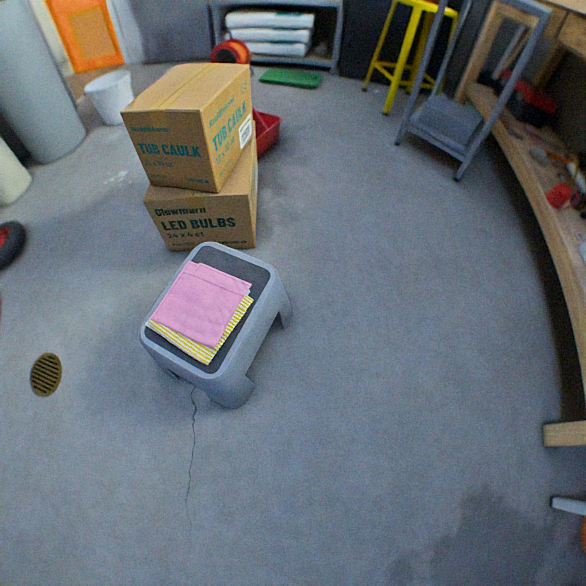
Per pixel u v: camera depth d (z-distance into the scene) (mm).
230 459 612
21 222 990
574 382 669
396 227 961
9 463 538
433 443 623
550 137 985
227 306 550
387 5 1122
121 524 509
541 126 1033
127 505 536
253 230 836
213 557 489
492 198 1077
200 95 504
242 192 686
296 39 1468
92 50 1839
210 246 639
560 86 1000
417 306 813
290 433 646
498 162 1236
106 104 1195
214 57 1445
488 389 684
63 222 977
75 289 827
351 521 538
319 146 1185
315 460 614
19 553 412
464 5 716
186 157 590
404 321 790
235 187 695
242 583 458
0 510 462
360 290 837
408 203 1024
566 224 697
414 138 1268
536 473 547
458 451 607
